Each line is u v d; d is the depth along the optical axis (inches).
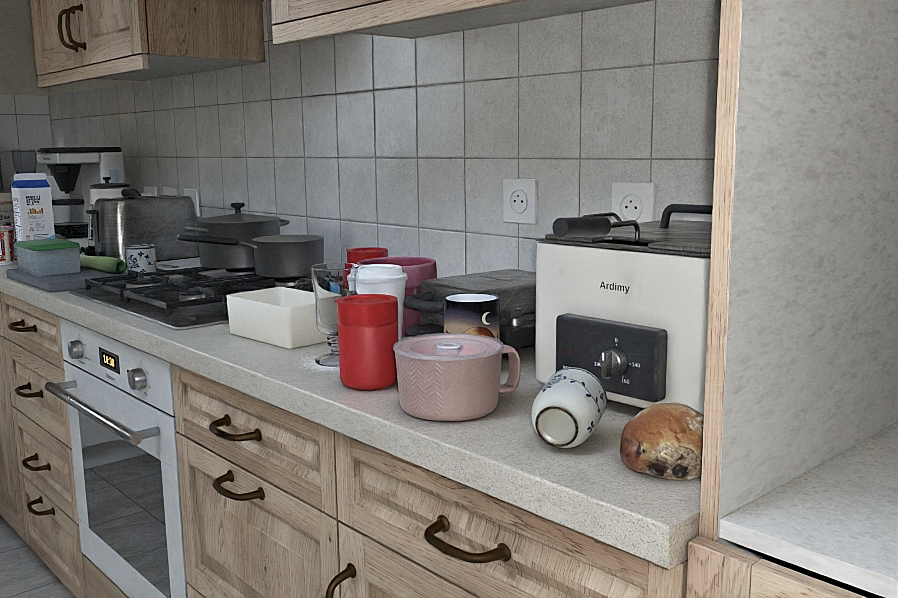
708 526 29.90
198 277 80.43
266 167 91.33
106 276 82.03
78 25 91.19
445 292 52.99
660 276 38.60
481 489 35.96
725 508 29.84
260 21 87.95
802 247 31.28
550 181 61.90
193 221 97.42
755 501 30.98
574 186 60.30
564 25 59.17
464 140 68.06
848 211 33.49
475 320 47.48
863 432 37.19
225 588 58.93
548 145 61.61
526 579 36.48
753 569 27.90
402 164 74.23
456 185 69.42
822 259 32.49
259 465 52.74
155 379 63.11
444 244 71.44
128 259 85.37
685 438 32.87
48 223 92.71
